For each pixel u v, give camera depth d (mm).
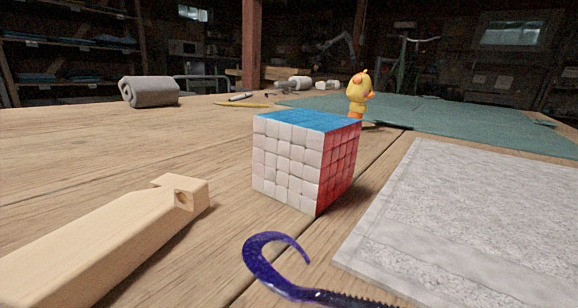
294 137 169
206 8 5214
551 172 297
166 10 4466
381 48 4861
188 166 239
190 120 403
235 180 220
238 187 209
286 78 1787
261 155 192
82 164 225
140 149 270
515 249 156
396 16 4650
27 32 2319
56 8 2696
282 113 200
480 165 300
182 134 331
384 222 172
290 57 6025
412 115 602
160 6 4367
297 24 5713
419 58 4610
